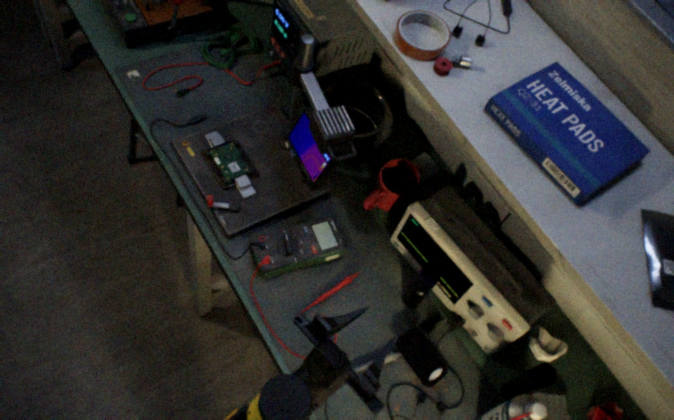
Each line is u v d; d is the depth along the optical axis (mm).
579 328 1235
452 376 1150
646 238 868
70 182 2043
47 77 2229
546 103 931
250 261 1191
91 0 1446
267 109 1360
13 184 2005
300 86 1147
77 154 2098
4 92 2167
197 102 1355
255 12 1522
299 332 1139
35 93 2187
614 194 903
